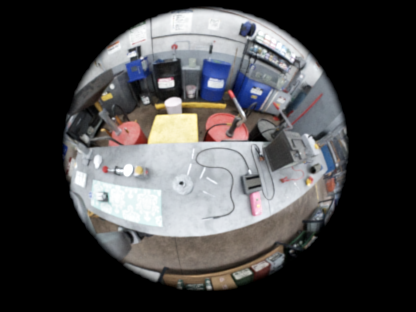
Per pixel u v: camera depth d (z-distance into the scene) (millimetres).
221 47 1183
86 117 995
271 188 405
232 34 866
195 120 828
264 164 474
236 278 312
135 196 314
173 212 316
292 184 423
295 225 864
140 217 273
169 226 282
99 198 228
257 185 379
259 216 330
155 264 486
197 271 524
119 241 147
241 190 393
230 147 501
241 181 414
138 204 300
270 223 955
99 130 1387
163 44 967
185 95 1952
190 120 821
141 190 334
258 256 647
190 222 304
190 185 280
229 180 412
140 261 440
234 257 681
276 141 422
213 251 743
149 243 676
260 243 784
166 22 499
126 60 961
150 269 396
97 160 316
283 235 801
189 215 319
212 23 651
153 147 447
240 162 463
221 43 1093
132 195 313
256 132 818
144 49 924
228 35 900
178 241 781
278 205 357
